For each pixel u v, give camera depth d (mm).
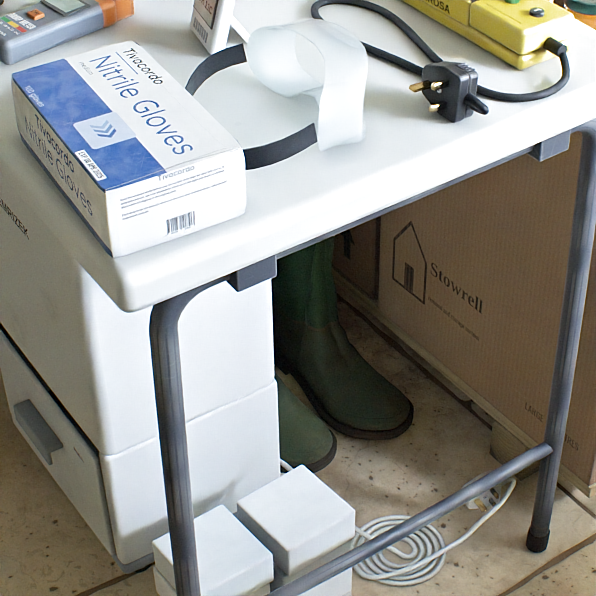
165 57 1281
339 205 1090
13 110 1198
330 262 1849
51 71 1126
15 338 1611
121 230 998
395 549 1660
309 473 1537
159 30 1329
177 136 1037
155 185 995
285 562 1452
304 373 1923
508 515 1731
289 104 1205
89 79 1114
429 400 1926
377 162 1124
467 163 1164
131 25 1339
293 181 1100
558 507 1740
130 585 1627
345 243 1992
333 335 1893
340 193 1090
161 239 1024
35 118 1086
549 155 1254
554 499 1753
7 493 1758
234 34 1321
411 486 1780
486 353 1751
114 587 1623
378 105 1204
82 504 1605
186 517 1198
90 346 1368
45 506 1740
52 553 1668
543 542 1661
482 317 1732
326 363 1882
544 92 1210
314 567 1491
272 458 1636
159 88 1100
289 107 1201
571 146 1470
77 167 1016
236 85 1235
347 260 2005
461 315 1774
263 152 1085
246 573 1414
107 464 1464
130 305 1004
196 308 1431
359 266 1981
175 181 1003
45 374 1545
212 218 1042
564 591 1614
